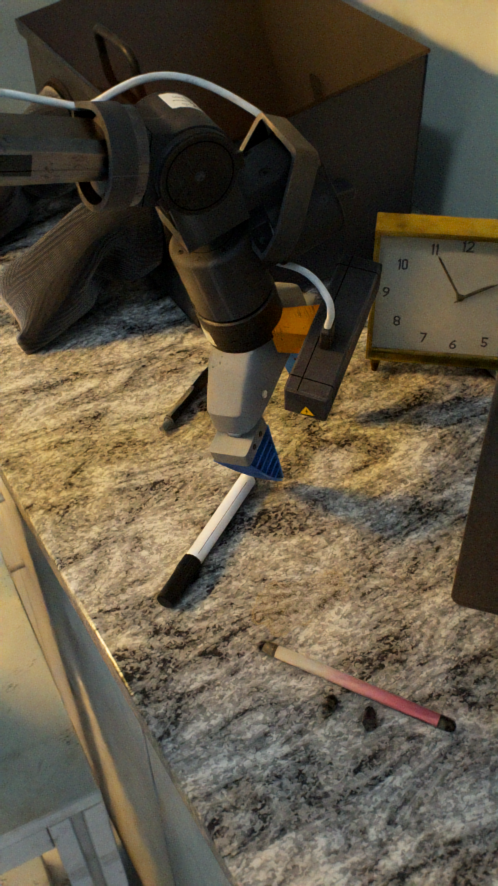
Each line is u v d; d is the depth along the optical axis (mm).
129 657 657
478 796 581
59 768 649
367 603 684
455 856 556
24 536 944
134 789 950
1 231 1006
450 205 1026
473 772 592
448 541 722
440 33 937
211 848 584
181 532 735
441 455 787
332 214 609
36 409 840
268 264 624
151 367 876
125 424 823
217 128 542
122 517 748
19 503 771
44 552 750
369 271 660
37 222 1058
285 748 607
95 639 683
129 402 843
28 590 1132
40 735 667
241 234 601
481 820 571
